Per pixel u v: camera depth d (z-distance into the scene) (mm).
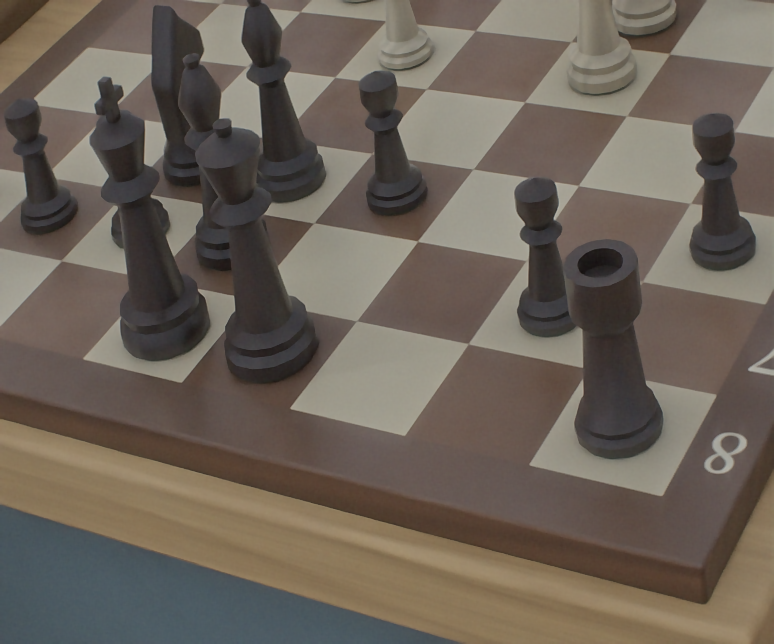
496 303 580
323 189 649
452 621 528
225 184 546
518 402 542
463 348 566
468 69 693
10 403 598
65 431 590
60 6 833
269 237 633
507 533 509
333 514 541
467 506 513
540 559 507
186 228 647
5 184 695
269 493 553
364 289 599
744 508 500
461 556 517
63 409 585
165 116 659
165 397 577
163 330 588
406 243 614
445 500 517
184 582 618
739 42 671
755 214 590
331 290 603
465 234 612
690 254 580
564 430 529
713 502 495
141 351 591
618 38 661
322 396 562
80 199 676
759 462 506
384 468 532
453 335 572
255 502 551
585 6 652
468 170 641
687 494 499
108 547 631
